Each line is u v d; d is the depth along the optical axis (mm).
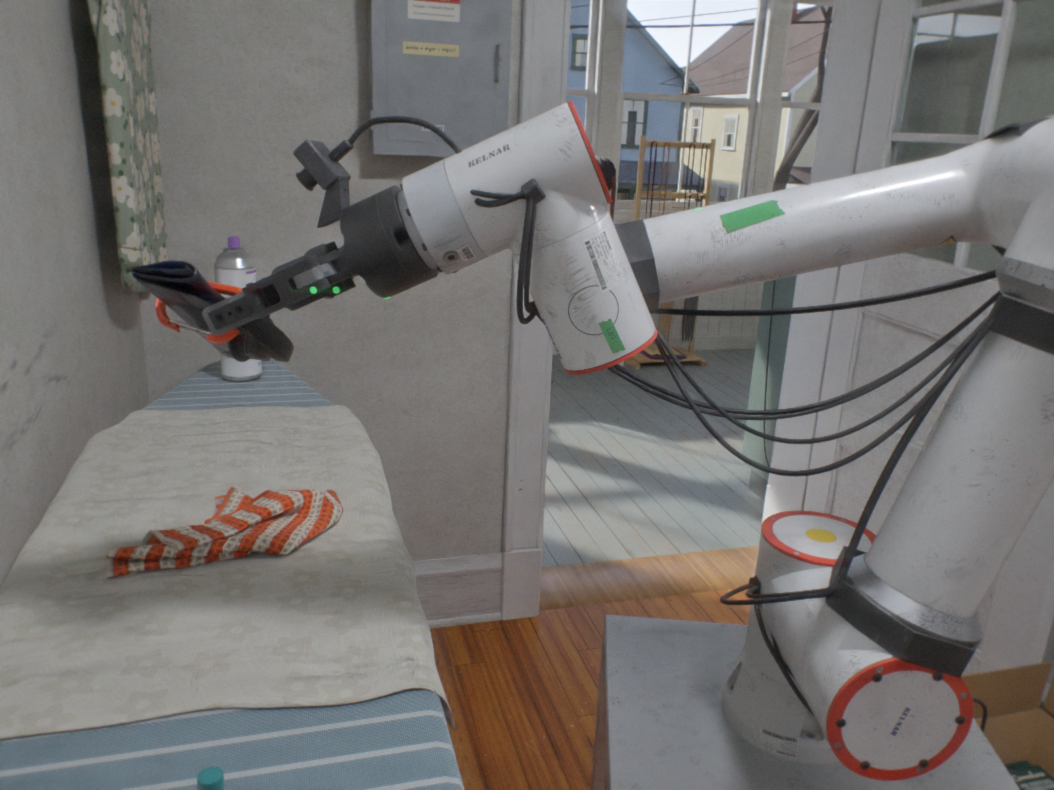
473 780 1780
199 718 619
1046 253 596
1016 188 648
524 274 603
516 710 1999
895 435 2124
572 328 629
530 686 2087
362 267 616
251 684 654
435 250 611
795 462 2647
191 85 1778
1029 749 1801
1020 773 1741
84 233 1396
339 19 1816
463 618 2331
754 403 3231
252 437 1154
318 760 584
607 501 3146
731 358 5243
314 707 636
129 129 1401
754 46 5002
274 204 1893
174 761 577
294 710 632
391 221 608
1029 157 642
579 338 631
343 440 1153
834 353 2365
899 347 2114
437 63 1810
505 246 629
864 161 2209
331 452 1114
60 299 1234
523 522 2290
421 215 602
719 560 2734
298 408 1275
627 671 962
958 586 649
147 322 1896
